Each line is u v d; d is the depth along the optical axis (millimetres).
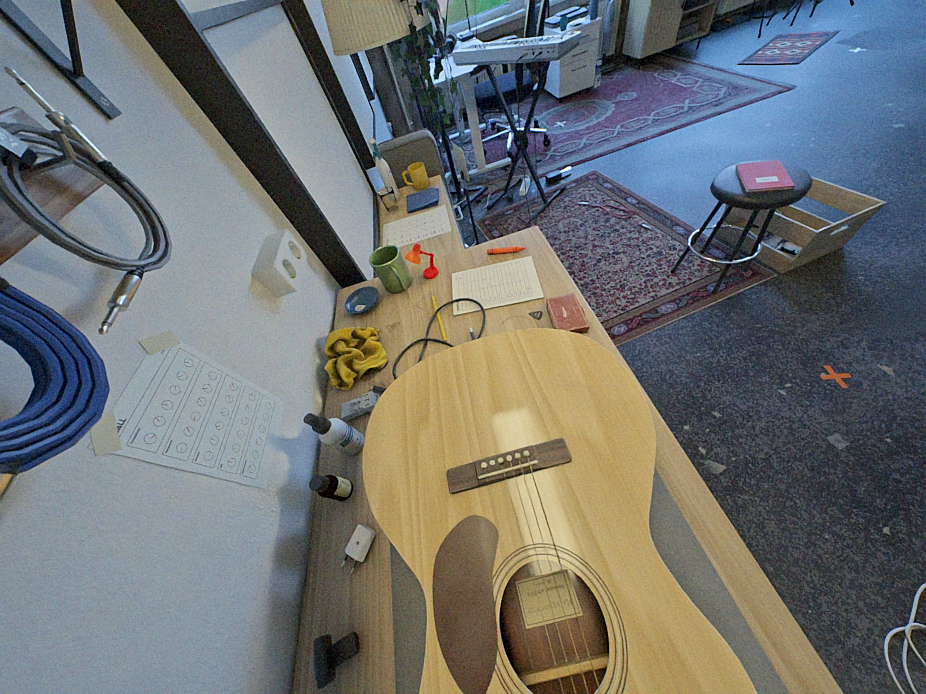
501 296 677
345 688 364
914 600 863
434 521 346
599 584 283
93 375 244
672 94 2981
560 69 3222
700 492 395
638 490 319
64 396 224
